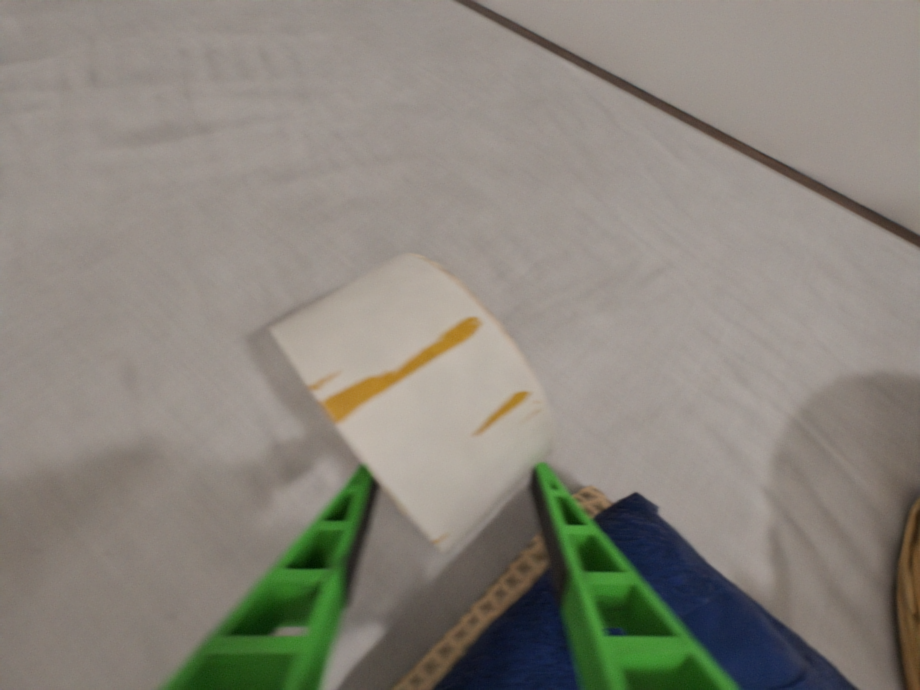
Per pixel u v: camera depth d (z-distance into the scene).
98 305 0.211
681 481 0.204
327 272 0.238
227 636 0.073
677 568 0.132
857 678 0.172
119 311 0.211
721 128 0.357
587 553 0.106
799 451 0.219
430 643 0.161
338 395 0.098
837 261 0.294
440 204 0.274
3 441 0.176
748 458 0.214
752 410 0.228
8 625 0.148
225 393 0.197
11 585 0.154
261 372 0.205
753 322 0.258
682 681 0.078
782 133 0.332
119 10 0.336
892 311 0.277
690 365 0.237
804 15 0.278
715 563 0.187
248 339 0.212
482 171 0.295
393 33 0.369
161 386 0.195
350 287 0.128
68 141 0.262
